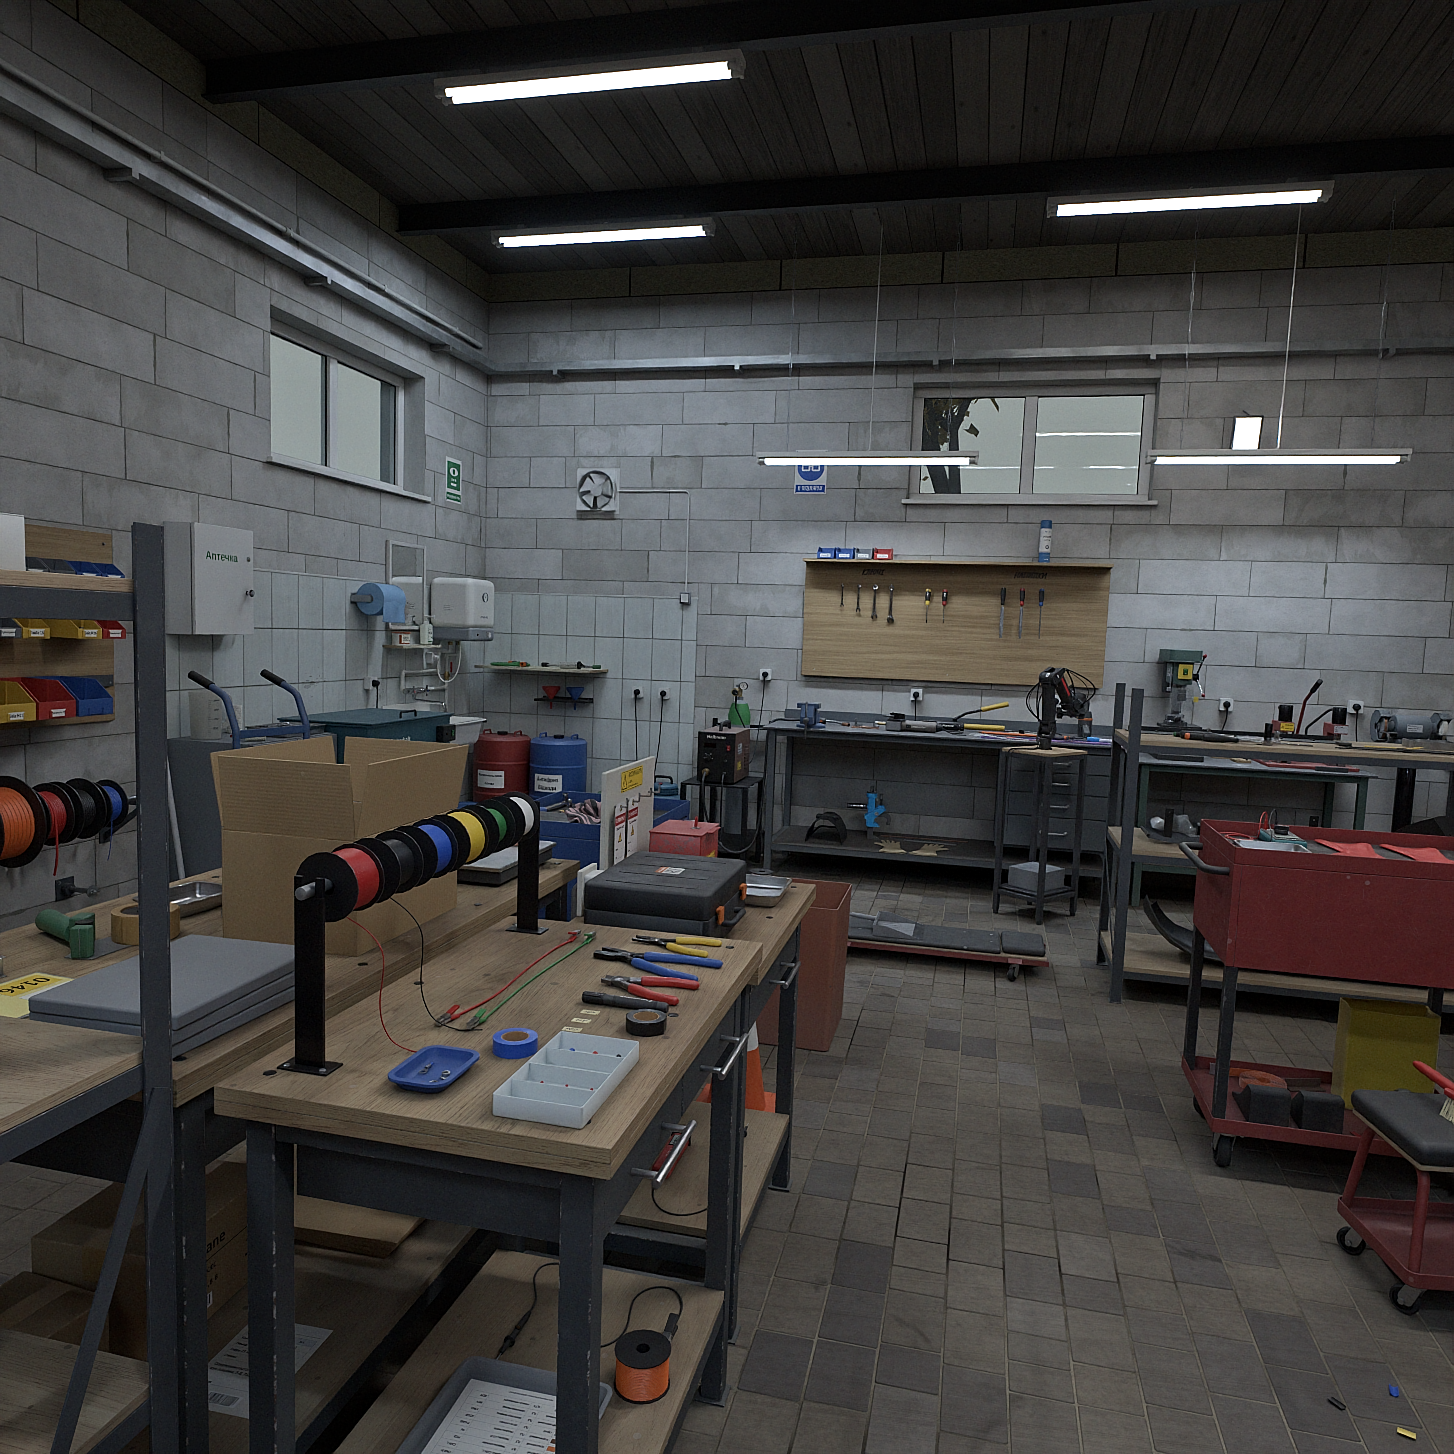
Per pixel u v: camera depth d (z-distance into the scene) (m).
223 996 1.380
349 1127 1.202
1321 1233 2.555
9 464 3.625
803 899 2.499
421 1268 1.964
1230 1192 2.736
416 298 6.077
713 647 6.763
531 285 6.848
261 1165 1.272
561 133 4.897
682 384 6.665
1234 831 3.131
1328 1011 4.151
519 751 6.823
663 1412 1.597
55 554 3.806
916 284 6.278
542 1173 1.183
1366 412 5.765
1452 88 4.230
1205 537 6.012
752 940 2.150
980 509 6.296
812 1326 2.145
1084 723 6.029
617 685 6.941
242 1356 1.712
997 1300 2.251
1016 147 4.874
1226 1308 2.251
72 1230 1.738
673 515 6.752
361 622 5.727
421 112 4.745
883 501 6.428
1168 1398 1.975
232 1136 1.449
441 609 6.356
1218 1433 1.890
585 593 6.942
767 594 6.650
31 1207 2.473
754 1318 2.163
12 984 1.539
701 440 6.668
